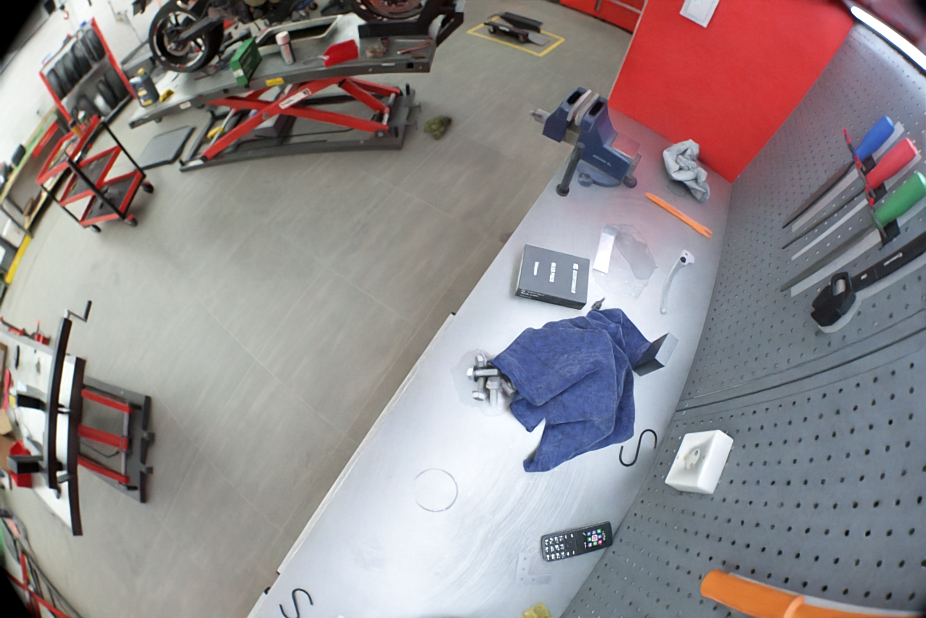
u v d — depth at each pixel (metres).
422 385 0.595
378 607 0.447
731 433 0.396
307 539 0.481
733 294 0.594
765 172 0.629
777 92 0.531
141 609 0.832
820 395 0.258
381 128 1.944
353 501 0.515
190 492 1.235
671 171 0.787
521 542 0.510
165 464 1.259
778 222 0.506
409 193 1.905
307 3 2.719
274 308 1.619
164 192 1.857
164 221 1.767
